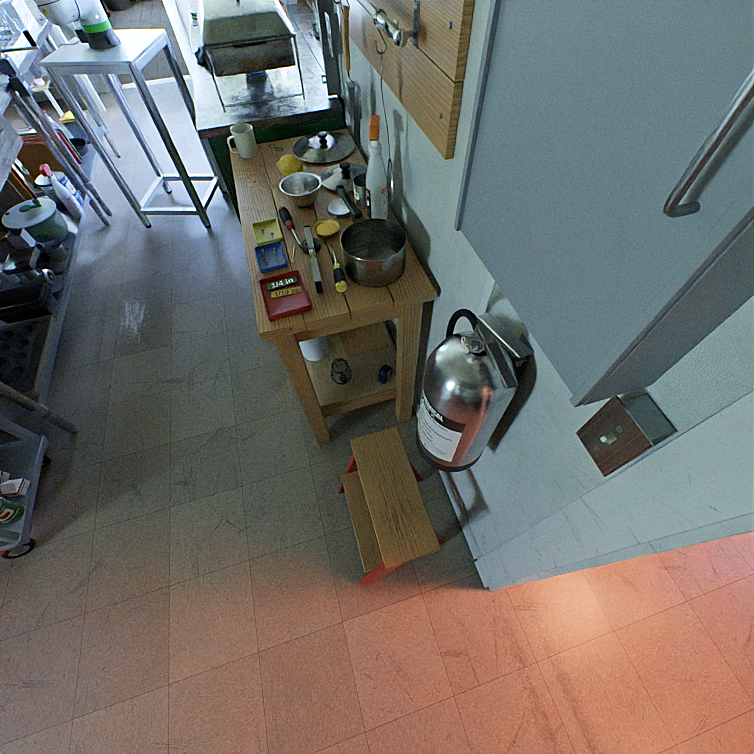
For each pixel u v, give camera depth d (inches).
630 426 17.39
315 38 79.37
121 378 76.77
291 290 41.48
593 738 45.73
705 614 52.27
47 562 58.18
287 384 74.88
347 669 50.01
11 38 86.34
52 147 87.33
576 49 12.46
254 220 49.05
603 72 11.73
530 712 47.18
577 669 49.37
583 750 45.18
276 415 71.15
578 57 12.46
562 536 28.54
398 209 49.27
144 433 69.83
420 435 35.77
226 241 100.18
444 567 56.33
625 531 21.37
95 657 51.45
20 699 49.21
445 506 61.18
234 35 53.85
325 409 61.32
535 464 31.04
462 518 57.24
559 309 16.80
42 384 64.74
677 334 13.54
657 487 18.25
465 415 26.99
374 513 43.54
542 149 15.21
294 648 51.41
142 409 72.65
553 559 30.99
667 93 10.09
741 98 7.67
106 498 63.38
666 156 10.55
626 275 12.88
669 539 19.19
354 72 52.44
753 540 57.22
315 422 59.71
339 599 54.43
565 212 14.88
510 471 36.34
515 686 48.60
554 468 28.28
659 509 18.49
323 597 54.62
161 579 56.47
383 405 71.72
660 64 10.07
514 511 37.98
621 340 13.45
